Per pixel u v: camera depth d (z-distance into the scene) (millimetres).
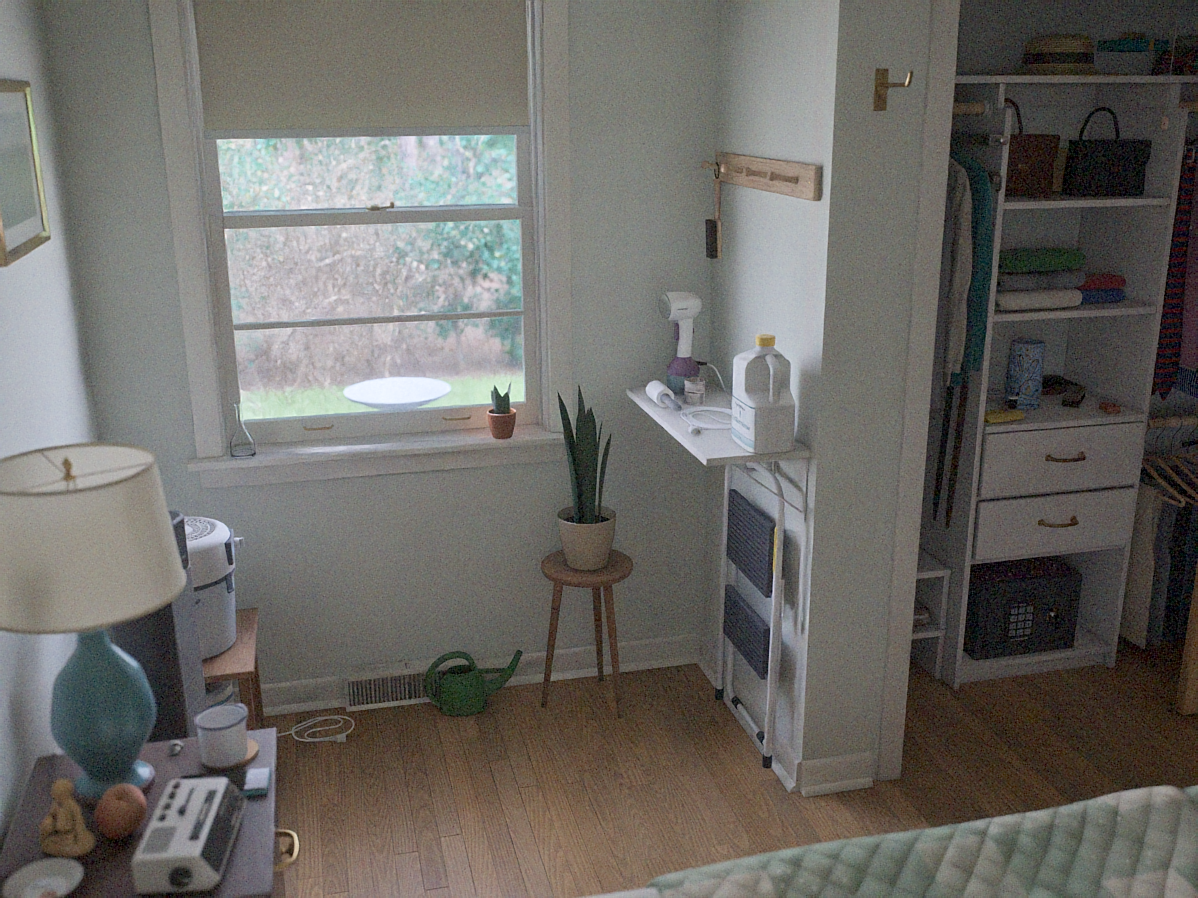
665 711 3510
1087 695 3588
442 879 2766
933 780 3152
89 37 2906
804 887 1780
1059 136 3352
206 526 2941
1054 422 3427
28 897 1745
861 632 3013
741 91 3133
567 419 3343
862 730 3102
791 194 2822
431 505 3466
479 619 3607
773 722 3141
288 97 3104
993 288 3268
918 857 1840
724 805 3047
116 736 1932
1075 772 3184
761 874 1799
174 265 3105
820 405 2802
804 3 2711
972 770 3197
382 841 2907
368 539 3448
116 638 2465
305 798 3086
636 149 3318
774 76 2912
